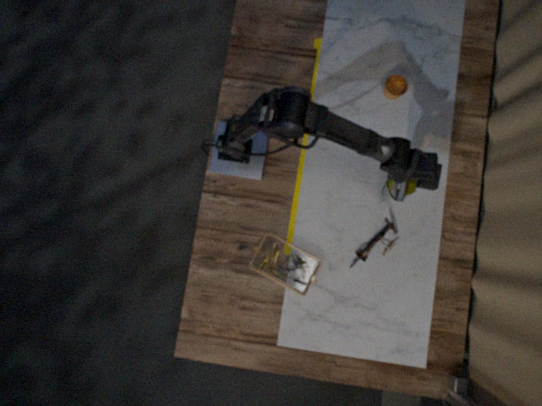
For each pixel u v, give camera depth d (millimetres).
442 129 988
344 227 962
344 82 1001
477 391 870
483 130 989
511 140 900
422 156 710
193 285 949
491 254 894
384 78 1002
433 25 1017
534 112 817
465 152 983
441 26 1017
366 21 1018
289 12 1022
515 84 917
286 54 1010
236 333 937
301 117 571
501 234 866
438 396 921
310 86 1001
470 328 930
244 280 950
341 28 1016
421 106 994
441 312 942
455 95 999
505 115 916
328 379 926
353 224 963
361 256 915
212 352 933
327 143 984
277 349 933
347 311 941
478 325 902
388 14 1020
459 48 1010
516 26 931
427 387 924
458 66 1007
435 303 944
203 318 941
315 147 983
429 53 1009
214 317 941
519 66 899
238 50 1011
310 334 935
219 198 971
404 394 1643
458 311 942
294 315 940
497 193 913
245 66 1007
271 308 943
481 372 872
